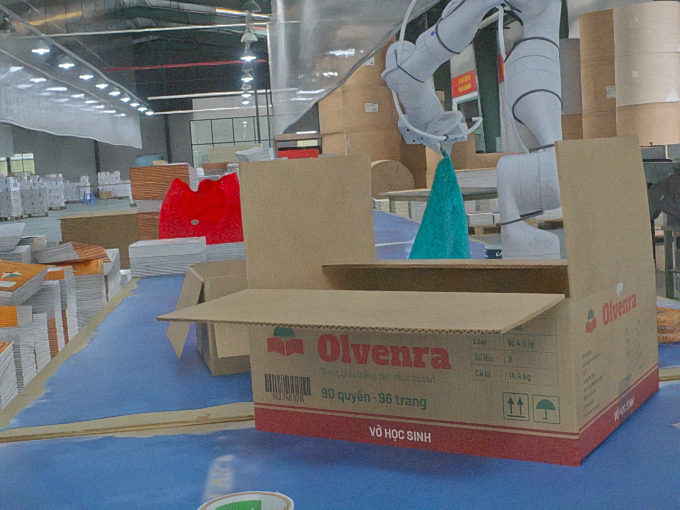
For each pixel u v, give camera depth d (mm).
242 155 7053
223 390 1558
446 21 1824
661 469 1044
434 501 996
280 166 1360
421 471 1094
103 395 1579
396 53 1913
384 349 1186
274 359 1280
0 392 2276
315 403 1252
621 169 1242
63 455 1251
